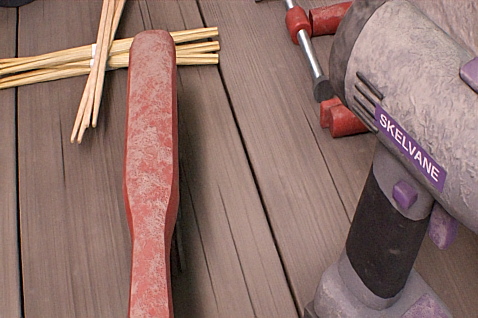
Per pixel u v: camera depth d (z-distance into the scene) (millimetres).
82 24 686
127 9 702
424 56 310
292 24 654
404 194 339
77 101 611
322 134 586
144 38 527
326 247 510
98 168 559
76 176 553
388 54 319
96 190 544
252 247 510
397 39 320
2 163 562
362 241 402
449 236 346
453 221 339
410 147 312
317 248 510
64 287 484
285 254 507
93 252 505
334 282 434
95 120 556
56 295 479
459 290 484
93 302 477
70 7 707
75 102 611
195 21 687
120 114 600
